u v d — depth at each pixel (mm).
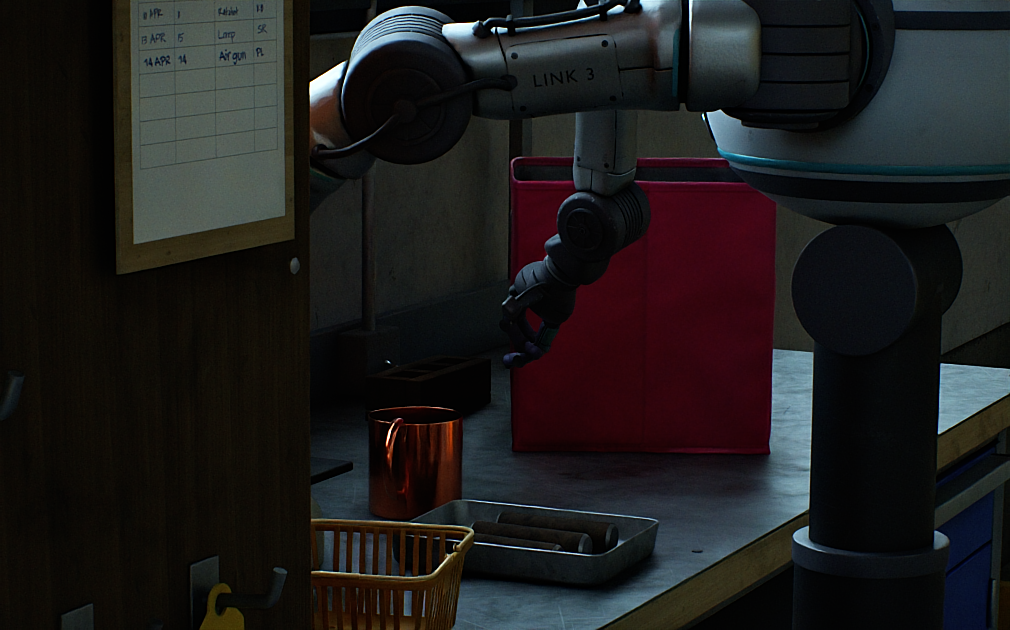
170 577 1417
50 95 1289
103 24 1325
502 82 1681
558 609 2139
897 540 1870
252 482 1486
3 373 1270
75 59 1305
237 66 1413
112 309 1351
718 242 2729
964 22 1766
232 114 1412
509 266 3461
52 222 1298
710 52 1657
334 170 1715
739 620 2932
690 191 2722
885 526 1867
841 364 1861
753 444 2760
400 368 2965
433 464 2439
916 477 1870
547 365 2748
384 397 2907
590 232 2201
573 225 2210
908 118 1744
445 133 1690
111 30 1331
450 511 2386
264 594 1427
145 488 1389
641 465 2703
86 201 1323
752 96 1668
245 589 1487
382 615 1913
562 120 3686
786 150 1782
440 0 3162
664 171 2989
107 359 1350
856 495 1867
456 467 2460
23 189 1275
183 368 1415
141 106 1334
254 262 1472
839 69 1678
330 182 1723
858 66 1724
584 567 2199
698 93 1667
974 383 3193
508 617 2113
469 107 1685
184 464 1422
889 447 1859
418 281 3340
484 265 3502
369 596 1911
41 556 1308
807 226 4614
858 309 1824
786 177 1799
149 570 1398
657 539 2383
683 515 2479
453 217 3413
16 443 1284
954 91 1746
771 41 1659
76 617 1335
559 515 2363
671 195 2723
